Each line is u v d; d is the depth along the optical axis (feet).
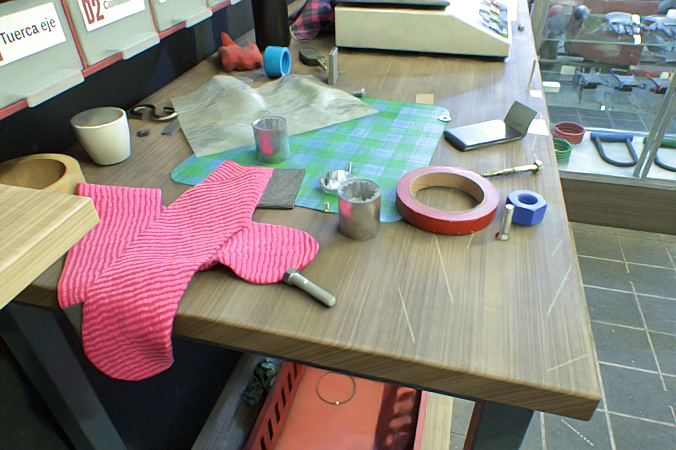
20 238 0.811
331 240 1.536
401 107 2.372
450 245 1.507
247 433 3.428
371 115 2.300
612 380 4.457
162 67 2.642
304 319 1.267
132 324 1.294
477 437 1.383
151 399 3.013
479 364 1.145
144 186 1.816
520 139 2.077
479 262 1.440
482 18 2.979
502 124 2.146
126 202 1.616
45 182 1.726
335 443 3.338
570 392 1.084
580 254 5.903
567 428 4.083
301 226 1.598
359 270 1.419
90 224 0.919
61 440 2.305
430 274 1.401
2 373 1.931
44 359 1.828
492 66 2.853
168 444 3.302
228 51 2.805
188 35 2.838
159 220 1.567
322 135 2.134
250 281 1.371
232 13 3.306
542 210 1.568
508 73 2.753
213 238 1.501
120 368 1.382
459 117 2.279
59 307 1.427
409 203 1.583
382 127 2.192
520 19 3.715
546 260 1.444
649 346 4.765
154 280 1.325
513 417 1.288
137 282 1.325
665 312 5.123
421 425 2.860
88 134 1.830
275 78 2.741
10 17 1.183
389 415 3.503
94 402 2.141
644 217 6.137
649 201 5.996
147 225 1.560
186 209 1.615
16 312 1.676
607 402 4.276
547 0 5.024
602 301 5.263
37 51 1.268
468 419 4.159
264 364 3.682
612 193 6.058
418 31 2.910
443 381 1.172
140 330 1.294
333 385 3.713
